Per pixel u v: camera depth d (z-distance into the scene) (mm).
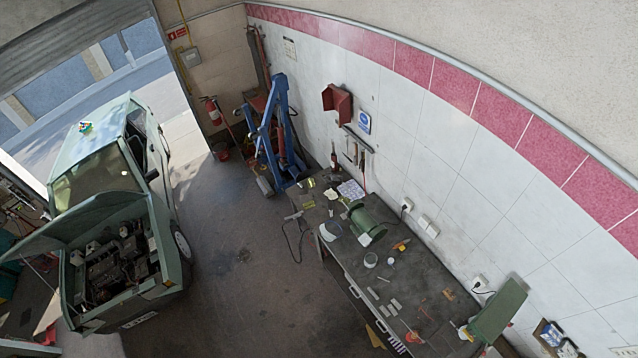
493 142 892
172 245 2191
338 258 1759
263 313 2324
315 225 2065
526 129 718
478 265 1286
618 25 312
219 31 2669
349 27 1329
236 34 2828
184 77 2755
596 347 611
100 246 2134
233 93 3418
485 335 832
